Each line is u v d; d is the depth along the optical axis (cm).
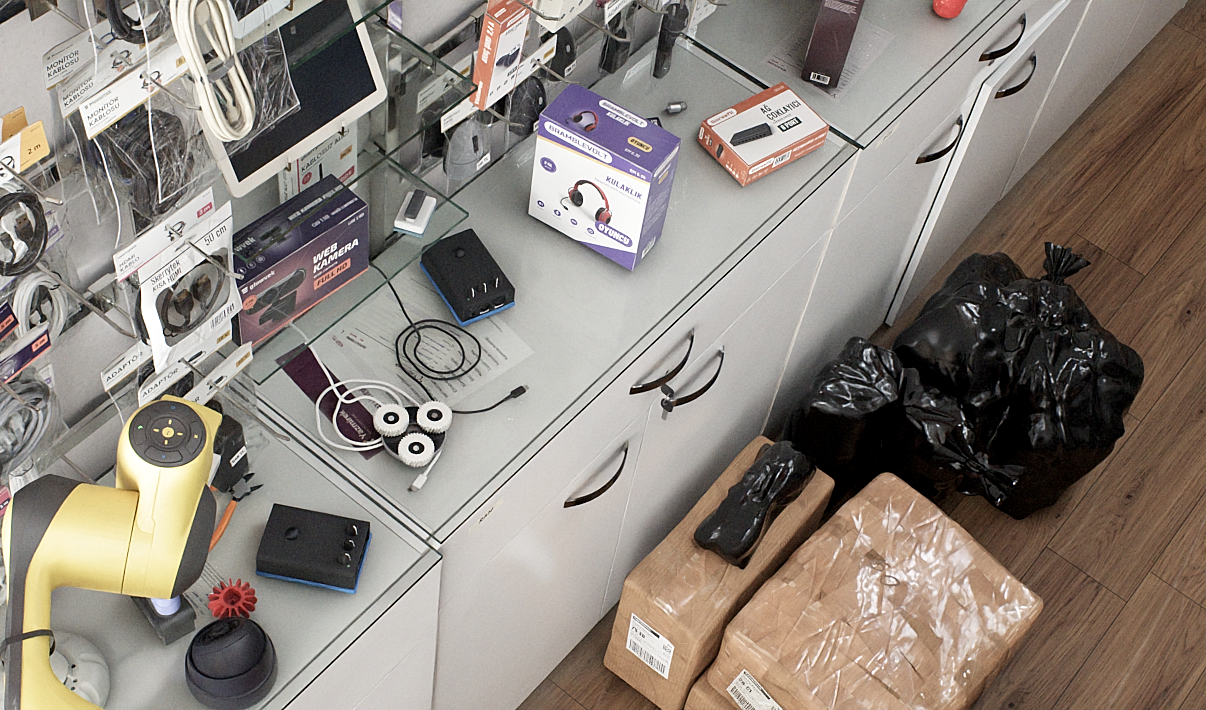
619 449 258.5
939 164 320.3
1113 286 387.6
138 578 151.2
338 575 207.0
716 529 291.2
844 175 270.4
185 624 202.0
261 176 189.9
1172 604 338.3
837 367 320.9
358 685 219.5
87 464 219.7
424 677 241.8
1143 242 396.9
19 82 166.5
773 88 265.7
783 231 260.7
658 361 247.4
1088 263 360.0
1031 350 334.2
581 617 304.1
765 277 268.1
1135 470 357.1
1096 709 322.4
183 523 152.0
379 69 198.0
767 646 280.0
